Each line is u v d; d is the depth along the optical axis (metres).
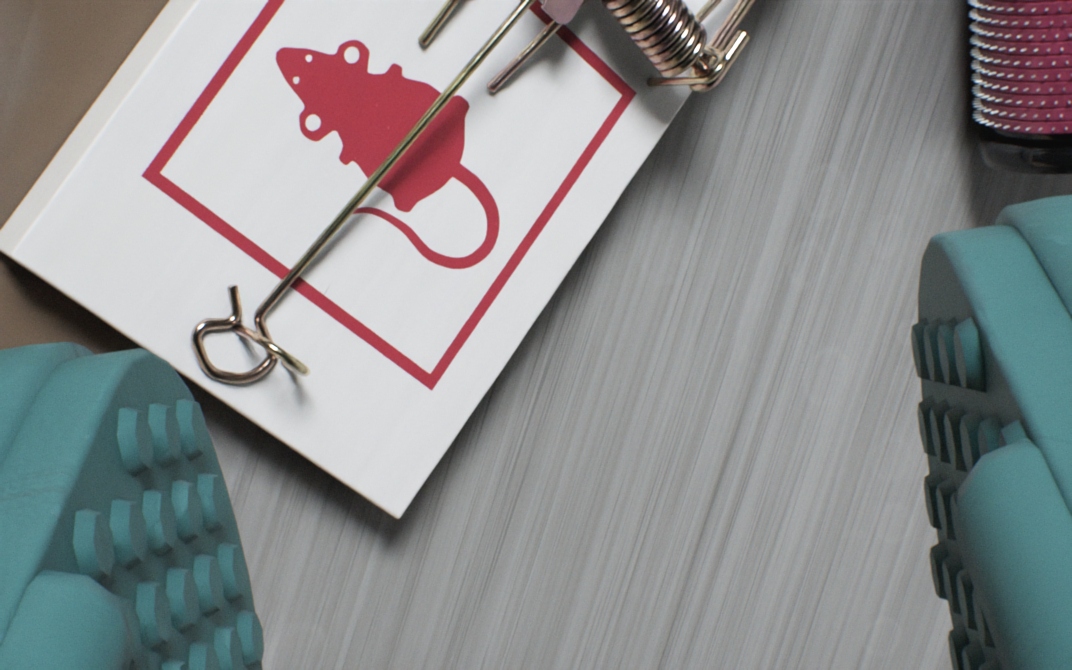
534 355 0.199
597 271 0.201
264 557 0.188
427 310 0.183
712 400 0.213
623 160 0.191
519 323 0.189
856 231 0.218
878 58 0.214
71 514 0.073
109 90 0.167
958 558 0.090
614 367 0.205
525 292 0.188
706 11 0.187
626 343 0.205
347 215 0.174
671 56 0.180
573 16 0.177
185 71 0.166
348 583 0.194
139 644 0.077
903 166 0.219
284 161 0.172
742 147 0.207
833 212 0.216
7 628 0.065
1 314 0.169
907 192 0.221
